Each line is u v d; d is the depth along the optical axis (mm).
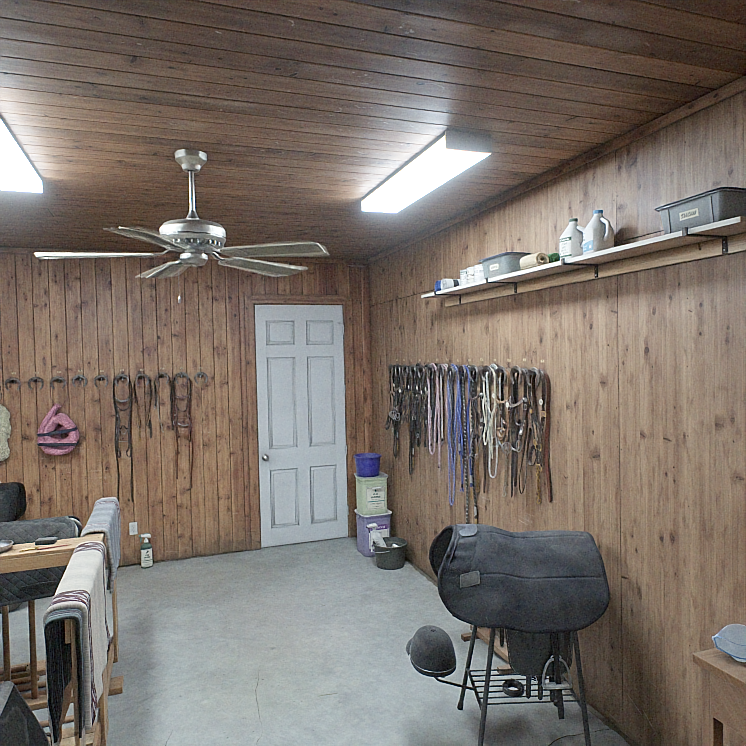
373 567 5422
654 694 2786
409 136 2810
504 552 2834
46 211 4043
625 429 2910
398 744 2951
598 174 3033
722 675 1934
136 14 1769
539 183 3472
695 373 2519
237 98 2357
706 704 2025
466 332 4386
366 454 5955
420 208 4201
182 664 3775
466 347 4392
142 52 1988
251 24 1836
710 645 2490
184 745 2981
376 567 5421
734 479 2362
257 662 3778
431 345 4959
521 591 2726
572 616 2699
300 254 2865
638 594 2861
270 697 3385
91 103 2371
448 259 4622
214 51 1993
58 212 4078
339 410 6280
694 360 2522
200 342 5797
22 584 3156
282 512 6095
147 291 5629
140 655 3902
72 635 2157
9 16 1764
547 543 2901
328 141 2849
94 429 5494
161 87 2247
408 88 2303
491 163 3240
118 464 5484
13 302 5261
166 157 3022
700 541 2521
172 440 5724
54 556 2892
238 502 5942
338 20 1824
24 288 5287
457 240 4475
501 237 3902
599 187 3029
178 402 5737
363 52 2020
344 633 4145
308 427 6176
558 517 3426
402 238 5272
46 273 5343
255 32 1882
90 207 3967
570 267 3121
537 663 2731
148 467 5655
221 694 3427
